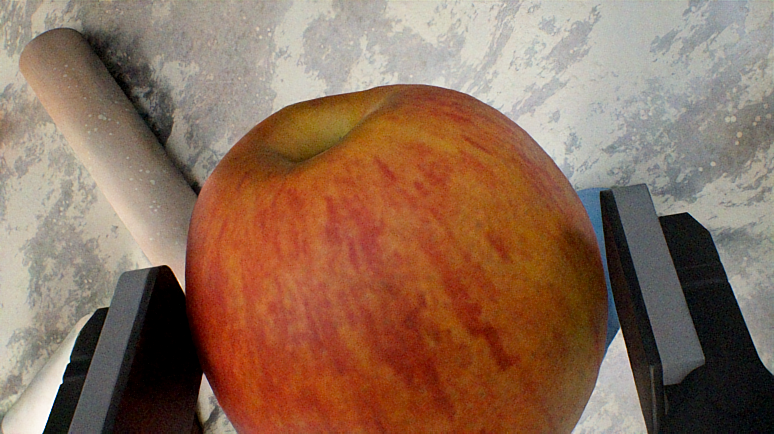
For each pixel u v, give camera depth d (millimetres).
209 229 143
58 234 620
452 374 132
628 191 139
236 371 139
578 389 146
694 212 391
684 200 393
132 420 132
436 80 443
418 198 132
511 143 142
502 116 148
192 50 522
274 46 491
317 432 135
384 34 454
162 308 149
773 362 387
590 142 409
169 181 520
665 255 127
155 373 142
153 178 517
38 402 618
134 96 555
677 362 113
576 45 403
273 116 158
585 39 401
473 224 133
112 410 129
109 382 133
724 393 105
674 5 377
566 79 409
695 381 109
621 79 396
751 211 379
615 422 431
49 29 582
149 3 532
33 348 663
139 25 540
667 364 114
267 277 133
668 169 393
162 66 537
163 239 509
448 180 133
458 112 141
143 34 540
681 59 381
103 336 141
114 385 132
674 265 131
